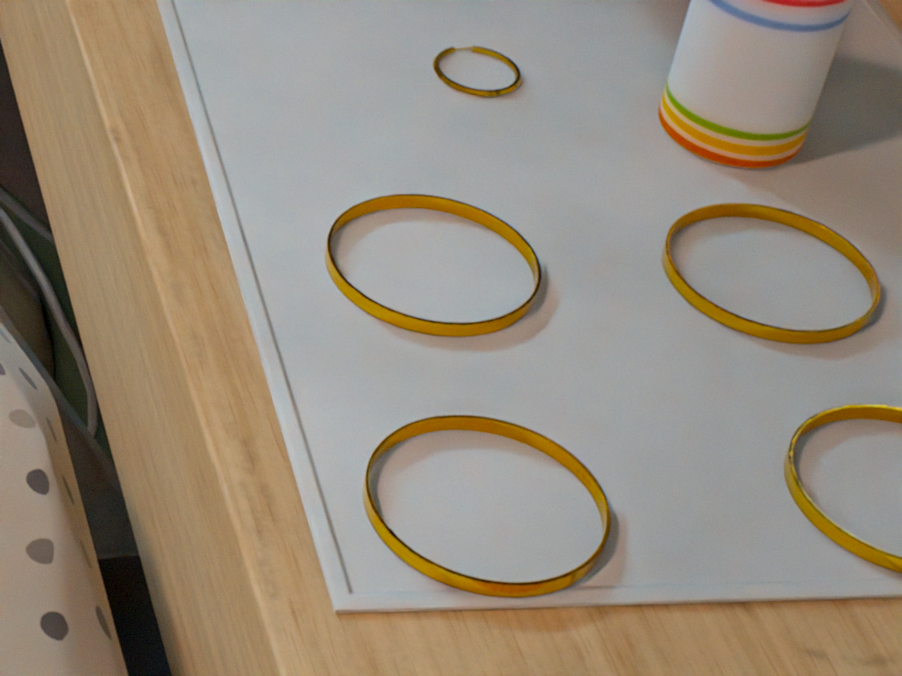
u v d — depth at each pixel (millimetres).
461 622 570
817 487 620
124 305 778
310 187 717
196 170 722
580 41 805
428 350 655
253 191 712
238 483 605
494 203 718
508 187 726
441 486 608
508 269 690
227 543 599
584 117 764
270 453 615
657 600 579
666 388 650
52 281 1375
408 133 747
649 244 707
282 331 656
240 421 625
